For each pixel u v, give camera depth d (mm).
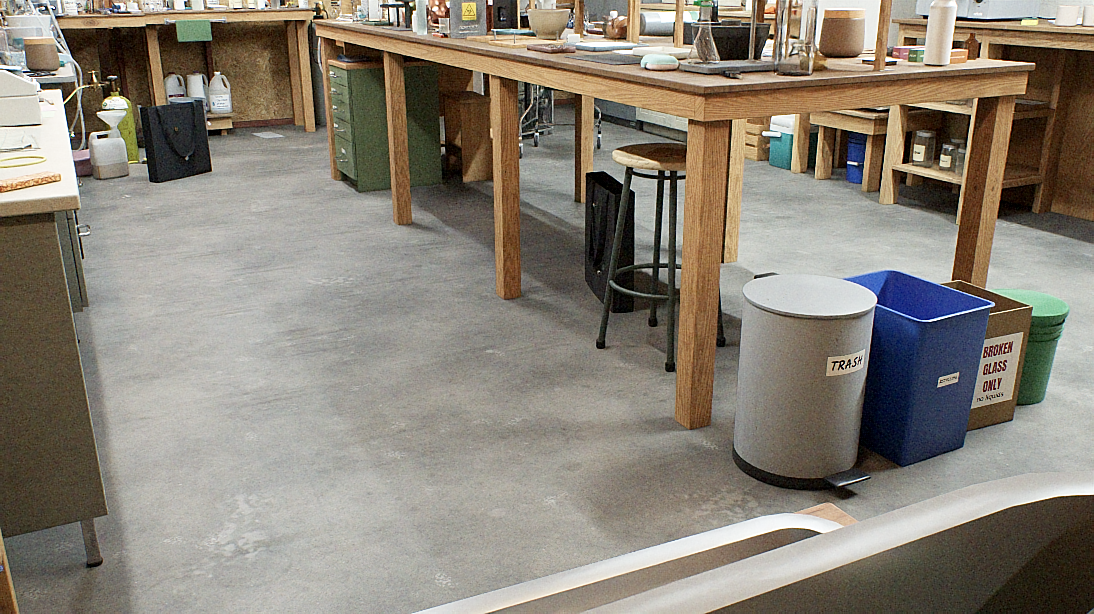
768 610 190
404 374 2823
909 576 206
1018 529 220
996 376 2430
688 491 2180
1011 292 2675
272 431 2478
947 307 2363
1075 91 4449
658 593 190
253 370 2858
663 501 2140
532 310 3348
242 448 2390
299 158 6105
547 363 2895
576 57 2831
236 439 2436
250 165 5894
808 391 2100
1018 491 226
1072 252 3988
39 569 1910
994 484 229
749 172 5599
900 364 2219
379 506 2127
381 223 4517
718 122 2221
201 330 3180
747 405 2209
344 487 2206
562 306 3386
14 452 1779
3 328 1708
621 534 2016
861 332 2086
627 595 347
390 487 2205
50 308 1733
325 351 2998
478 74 6256
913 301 2453
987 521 216
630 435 2444
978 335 2252
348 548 1973
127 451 2379
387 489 2197
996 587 218
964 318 2205
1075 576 226
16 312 1709
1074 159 4505
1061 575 225
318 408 2607
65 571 1903
